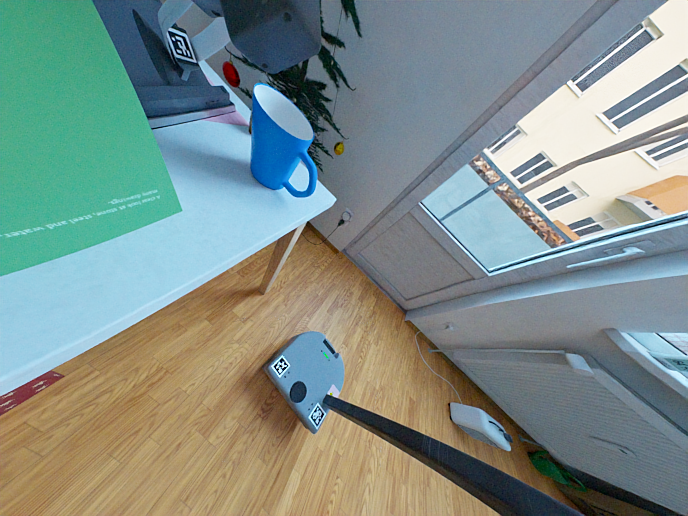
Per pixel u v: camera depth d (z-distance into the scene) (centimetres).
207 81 31.9
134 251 16.5
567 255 77.8
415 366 126.4
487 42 53.8
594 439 105.9
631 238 68.3
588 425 103.7
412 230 107.1
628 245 69.1
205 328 73.5
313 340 79.4
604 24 51.8
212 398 65.2
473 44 54.9
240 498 59.0
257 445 65.7
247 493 60.1
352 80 72.4
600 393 89.1
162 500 52.6
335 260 135.4
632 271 70.3
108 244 15.9
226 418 64.7
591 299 76.1
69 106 10.3
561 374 92.8
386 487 81.8
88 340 13.3
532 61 52.4
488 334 110.5
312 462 71.7
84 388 54.2
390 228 114.0
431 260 112.3
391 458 88.4
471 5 52.5
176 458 56.1
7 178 10.4
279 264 61.5
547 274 86.4
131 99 11.8
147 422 56.3
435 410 116.9
